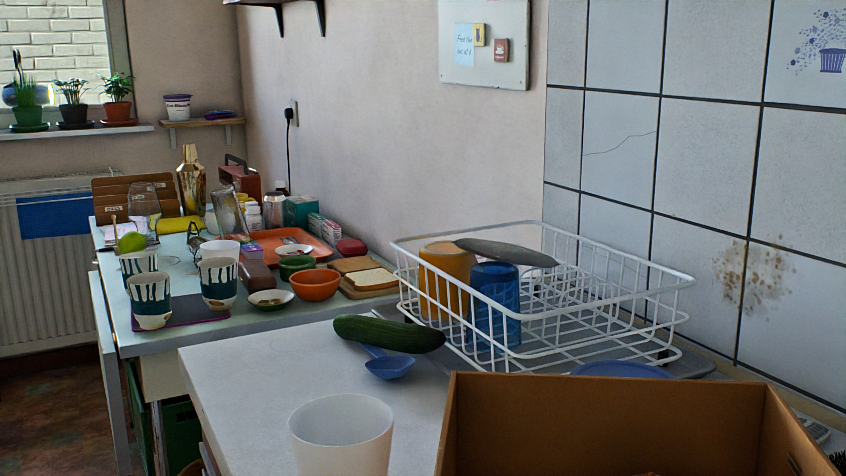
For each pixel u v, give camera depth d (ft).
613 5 3.319
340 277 5.214
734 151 2.823
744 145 2.778
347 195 6.809
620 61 3.324
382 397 2.812
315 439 2.030
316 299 5.119
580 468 2.075
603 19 3.390
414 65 5.211
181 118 9.456
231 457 2.422
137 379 8.047
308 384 2.926
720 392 1.969
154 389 4.725
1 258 8.915
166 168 9.897
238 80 10.055
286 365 3.099
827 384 2.591
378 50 5.746
